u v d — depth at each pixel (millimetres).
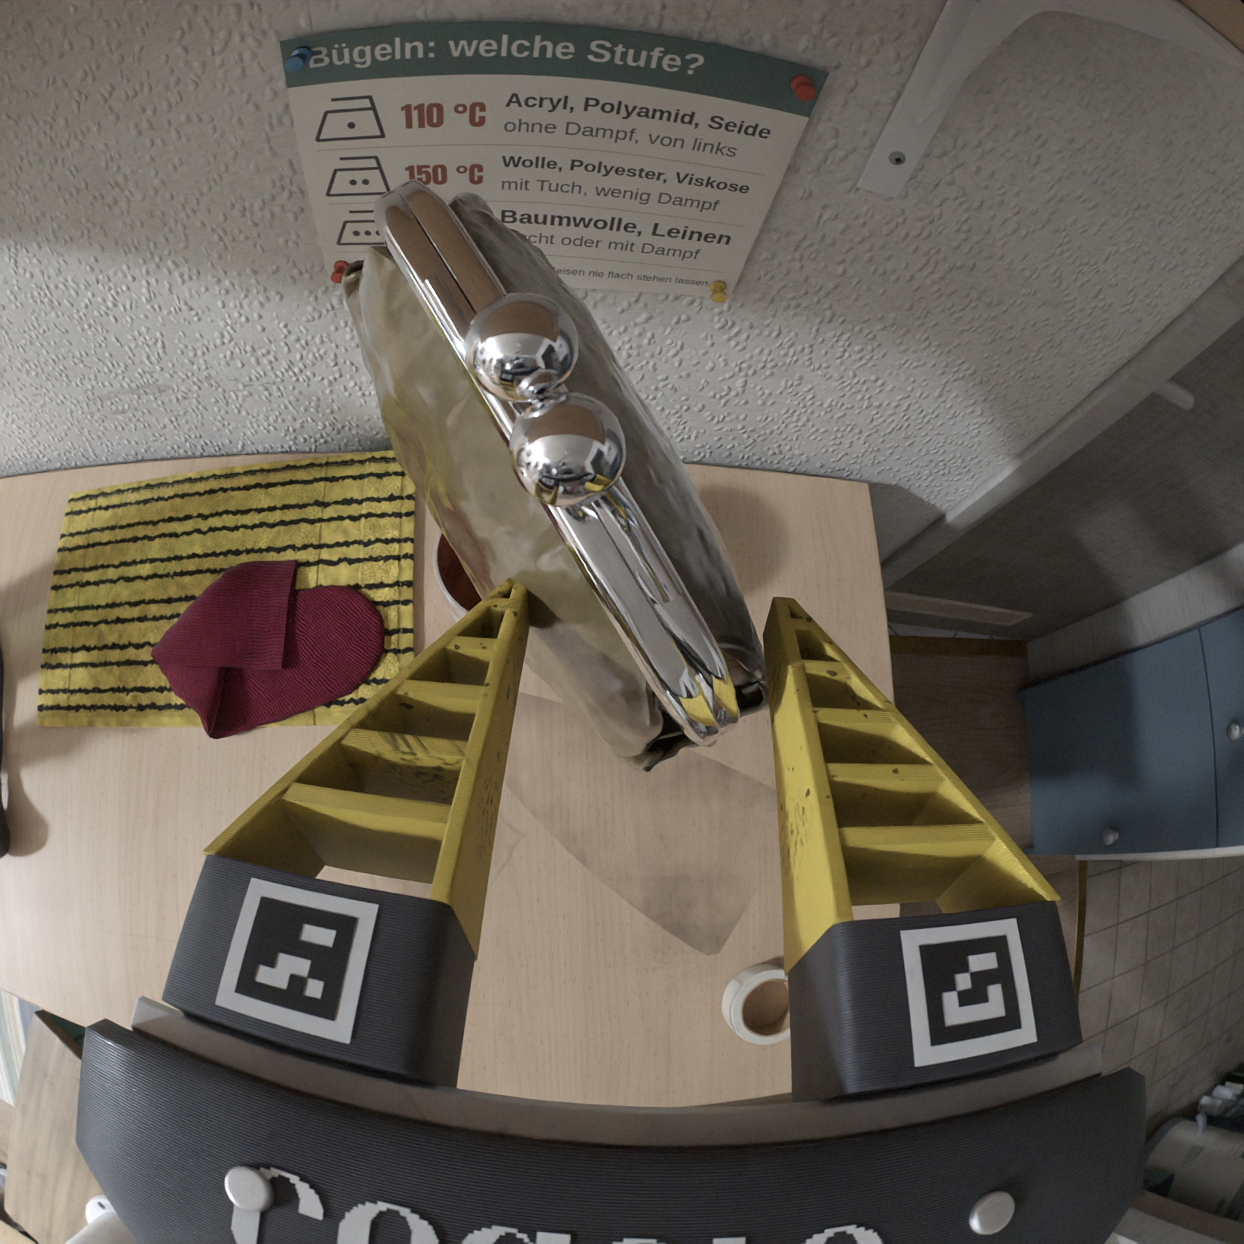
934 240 260
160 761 362
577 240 275
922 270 282
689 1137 58
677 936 379
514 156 223
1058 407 380
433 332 102
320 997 61
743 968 378
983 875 84
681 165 229
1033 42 134
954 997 63
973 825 83
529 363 67
